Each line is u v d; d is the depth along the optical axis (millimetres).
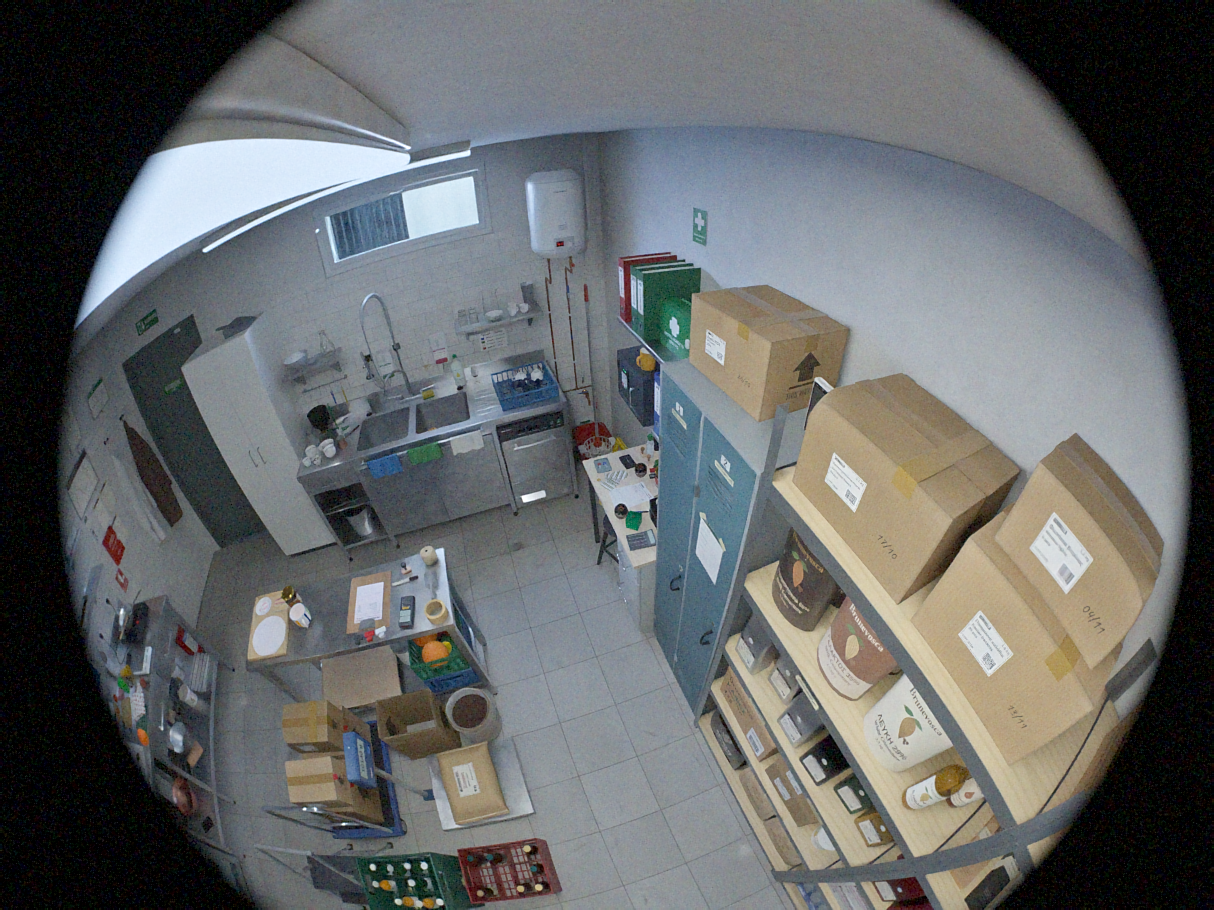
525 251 2836
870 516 767
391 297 2657
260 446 2410
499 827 1760
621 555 2483
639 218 2298
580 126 1393
